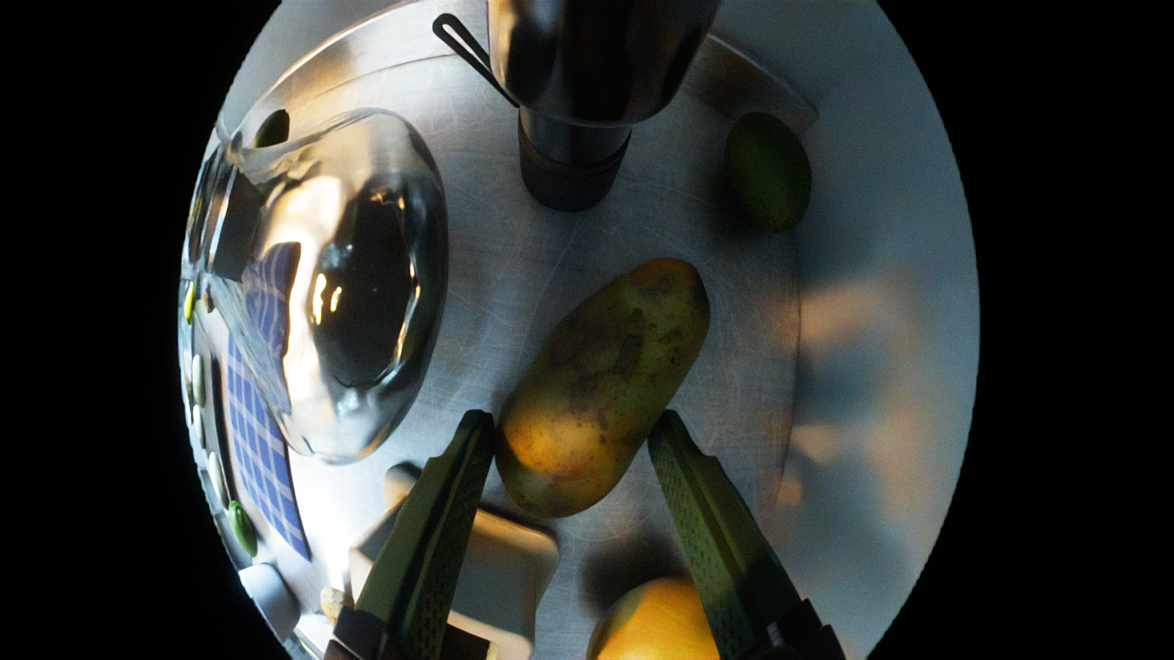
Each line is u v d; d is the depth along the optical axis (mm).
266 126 82
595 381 97
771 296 173
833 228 141
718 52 132
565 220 160
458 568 63
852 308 122
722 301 167
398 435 138
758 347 168
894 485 55
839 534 88
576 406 97
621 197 165
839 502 100
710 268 168
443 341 146
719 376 162
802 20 74
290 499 109
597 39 50
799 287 178
